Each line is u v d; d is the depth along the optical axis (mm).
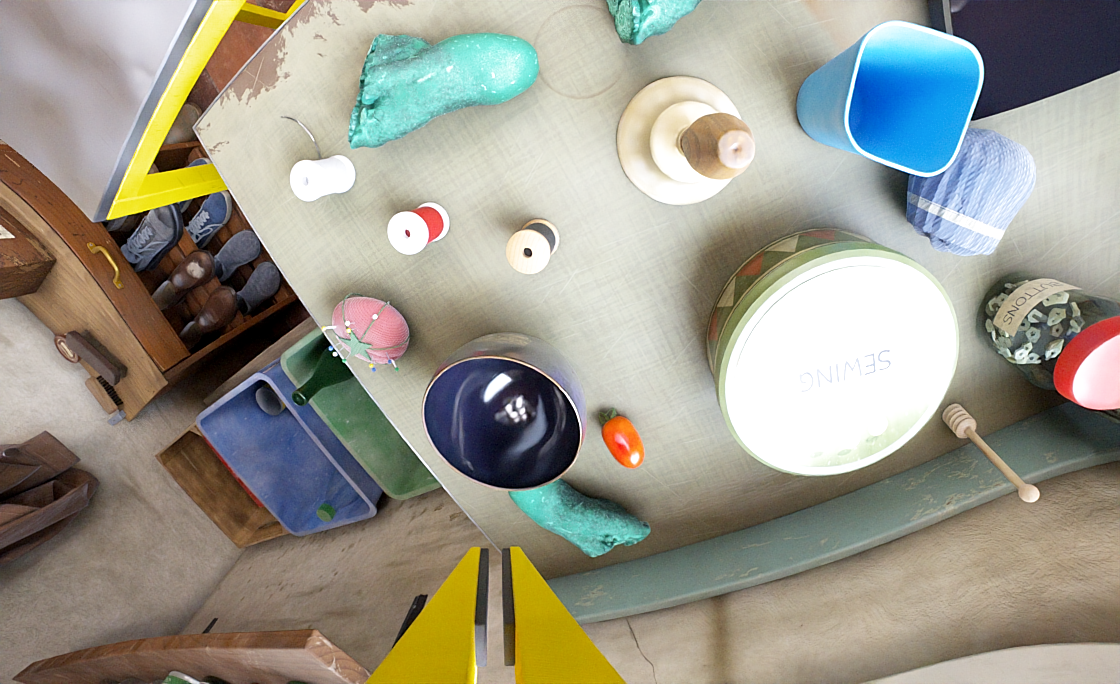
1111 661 188
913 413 266
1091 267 256
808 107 223
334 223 331
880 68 201
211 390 1227
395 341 338
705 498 405
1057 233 250
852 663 274
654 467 396
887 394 262
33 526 652
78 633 725
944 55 158
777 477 384
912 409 264
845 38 226
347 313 323
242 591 901
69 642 712
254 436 943
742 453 377
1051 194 240
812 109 216
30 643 680
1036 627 226
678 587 397
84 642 727
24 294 773
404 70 229
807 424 281
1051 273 263
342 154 305
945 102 170
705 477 394
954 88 164
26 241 704
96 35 276
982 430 333
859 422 275
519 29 254
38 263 711
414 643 58
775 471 381
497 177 301
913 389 258
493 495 439
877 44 173
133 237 971
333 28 262
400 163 304
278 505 935
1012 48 183
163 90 303
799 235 277
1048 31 176
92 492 796
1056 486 280
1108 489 261
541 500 379
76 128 315
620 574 446
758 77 248
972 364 308
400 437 931
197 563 987
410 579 653
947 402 326
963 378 314
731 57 245
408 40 242
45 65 293
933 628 259
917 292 230
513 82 241
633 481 406
